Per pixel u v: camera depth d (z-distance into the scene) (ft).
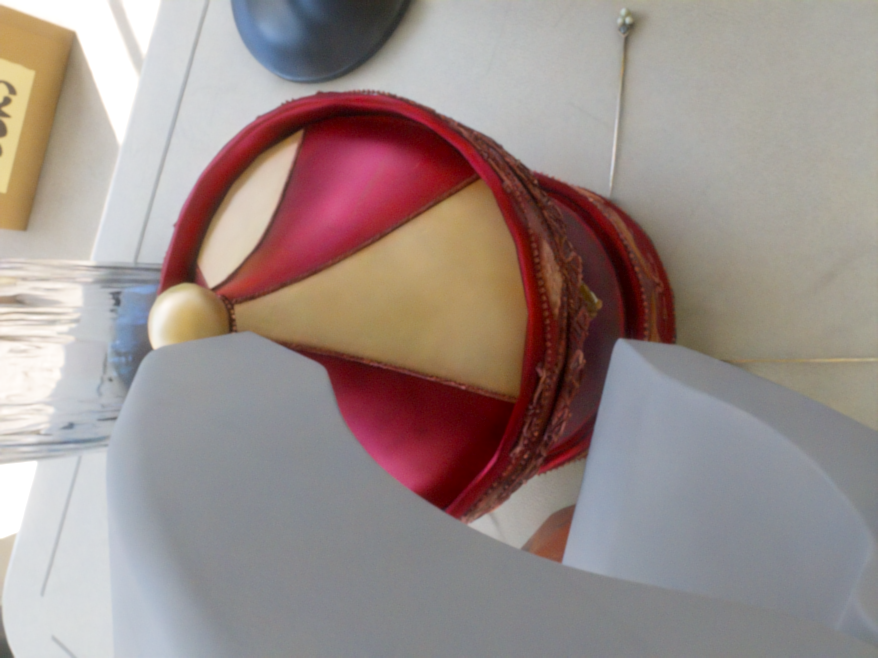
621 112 0.891
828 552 0.280
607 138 0.899
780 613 0.217
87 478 1.317
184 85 1.209
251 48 1.118
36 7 5.169
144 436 0.273
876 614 0.222
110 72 4.837
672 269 0.865
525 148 0.946
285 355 0.366
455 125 0.544
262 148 0.632
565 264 0.551
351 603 0.201
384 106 0.553
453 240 0.528
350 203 0.543
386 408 0.527
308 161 0.582
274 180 0.592
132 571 0.215
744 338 0.830
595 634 0.202
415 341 0.518
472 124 0.979
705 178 0.848
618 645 0.199
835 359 0.784
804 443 0.312
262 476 0.248
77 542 1.329
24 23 4.705
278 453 0.263
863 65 0.778
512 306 0.526
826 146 0.793
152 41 1.244
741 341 0.832
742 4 0.830
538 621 0.203
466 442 0.537
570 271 0.558
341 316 0.508
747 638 0.207
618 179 0.893
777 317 0.815
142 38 4.705
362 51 1.030
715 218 0.844
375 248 0.524
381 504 0.239
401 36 1.027
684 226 0.859
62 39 4.931
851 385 0.783
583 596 0.214
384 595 0.205
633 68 0.885
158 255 1.237
